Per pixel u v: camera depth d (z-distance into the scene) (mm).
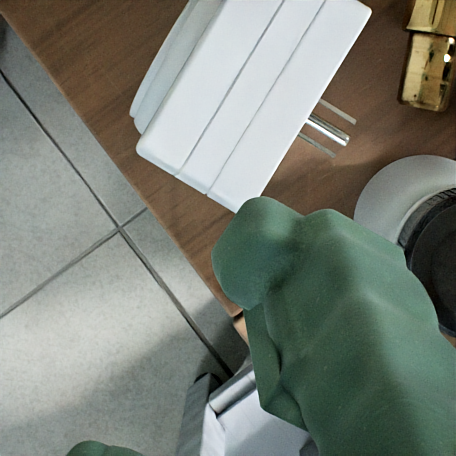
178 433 1208
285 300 153
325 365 132
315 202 387
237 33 307
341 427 122
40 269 1185
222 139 311
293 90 309
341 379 128
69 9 379
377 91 382
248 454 1054
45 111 1162
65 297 1189
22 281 1188
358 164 385
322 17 306
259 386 145
